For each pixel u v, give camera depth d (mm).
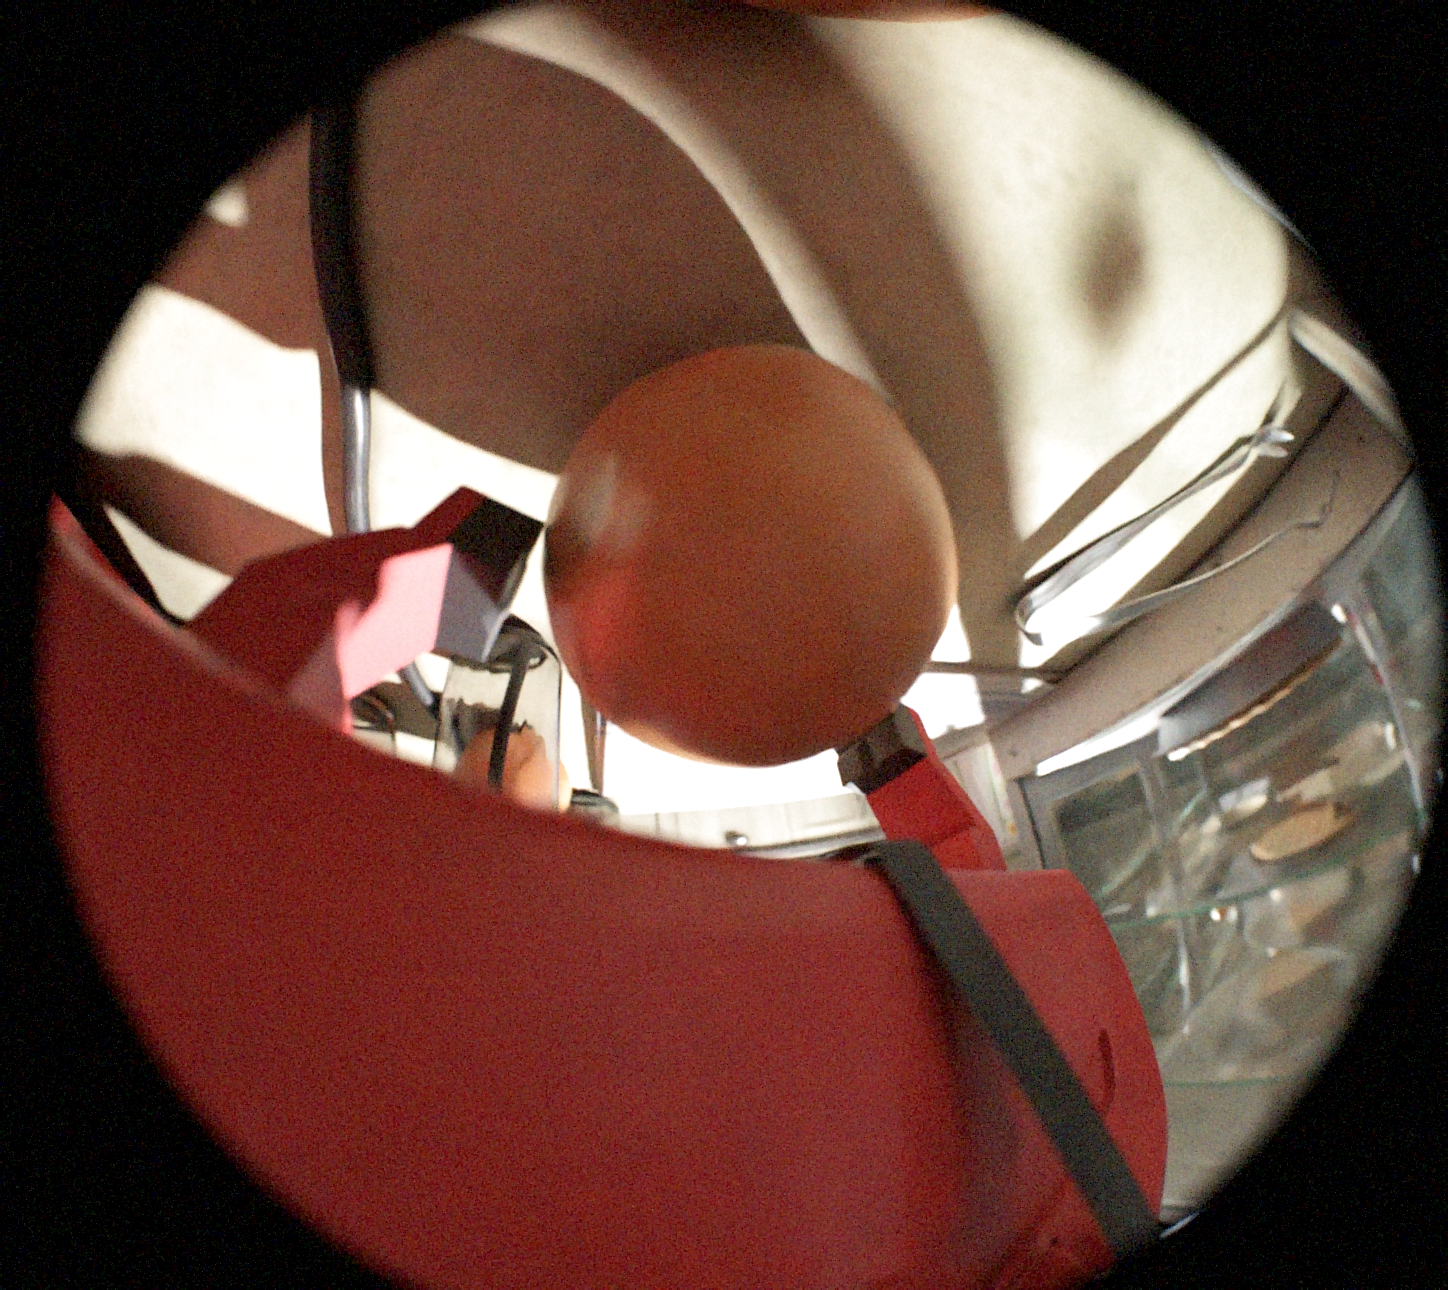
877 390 73
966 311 55
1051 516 110
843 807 1799
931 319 58
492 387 59
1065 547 125
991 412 77
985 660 202
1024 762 279
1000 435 83
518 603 114
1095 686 219
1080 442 83
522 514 51
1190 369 51
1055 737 251
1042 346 59
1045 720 262
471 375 55
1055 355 61
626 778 261
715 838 1591
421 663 128
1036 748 268
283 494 56
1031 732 274
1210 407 60
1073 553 128
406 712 157
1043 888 55
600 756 223
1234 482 86
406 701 149
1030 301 50
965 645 182
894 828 84
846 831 1732
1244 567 108
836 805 1797
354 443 51
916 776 81
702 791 322
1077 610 169
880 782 86
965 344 62
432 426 61
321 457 54
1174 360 51
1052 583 139
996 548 123
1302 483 60
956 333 60
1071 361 61
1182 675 154
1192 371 52
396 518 76
